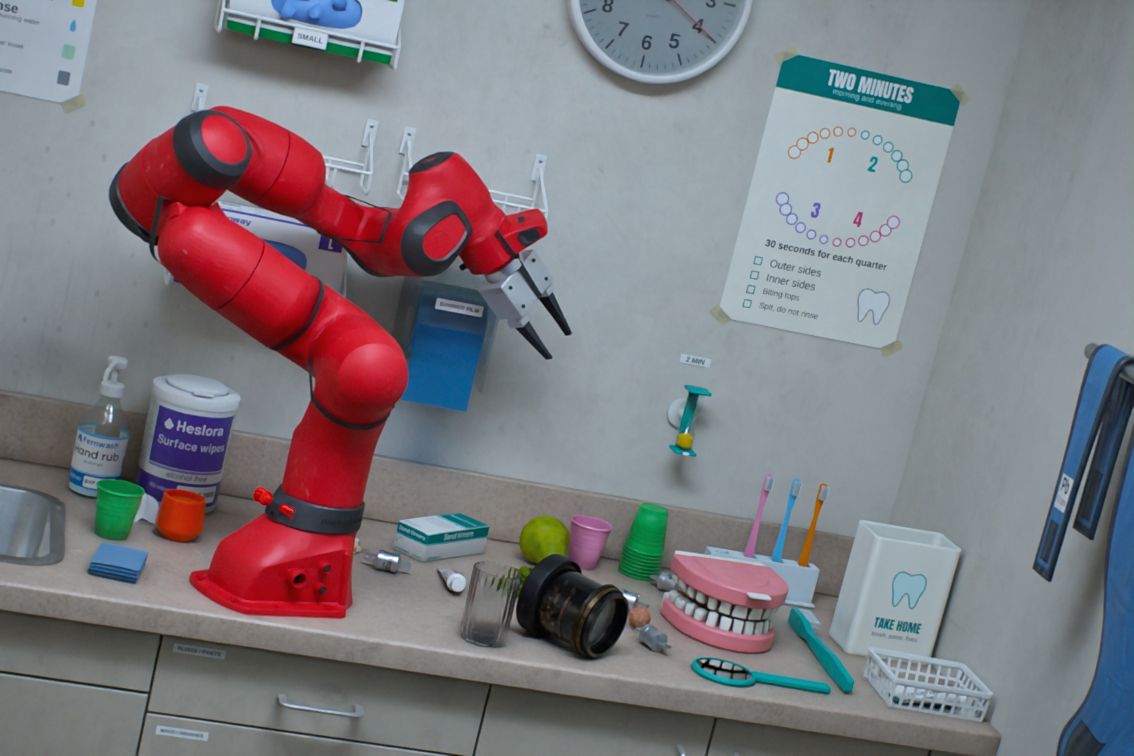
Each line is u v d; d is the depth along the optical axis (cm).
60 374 338.3
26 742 294.8
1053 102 339.9
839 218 356.0
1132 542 271.6
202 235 287.0
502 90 340.8
